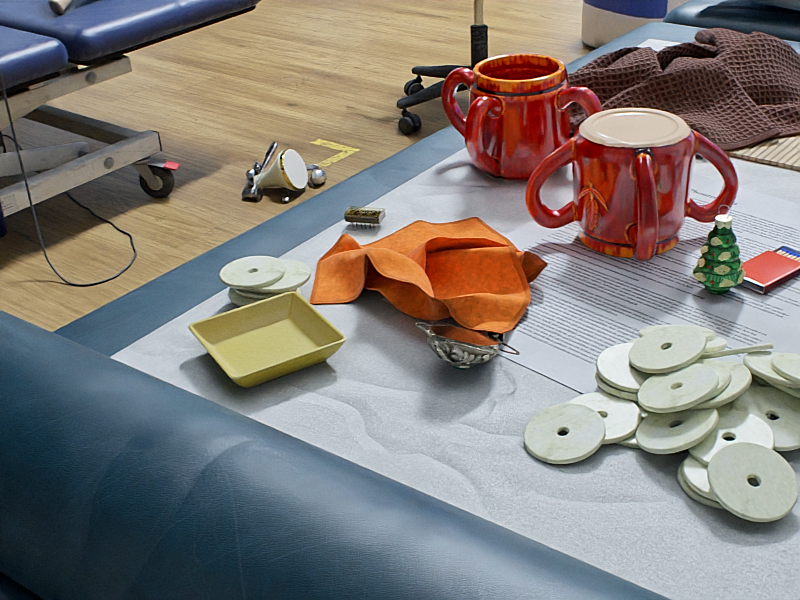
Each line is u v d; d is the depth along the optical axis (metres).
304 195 2.799
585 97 0.981
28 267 2.530
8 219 2.766
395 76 3.579
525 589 0.468
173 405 0.605
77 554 0.555
